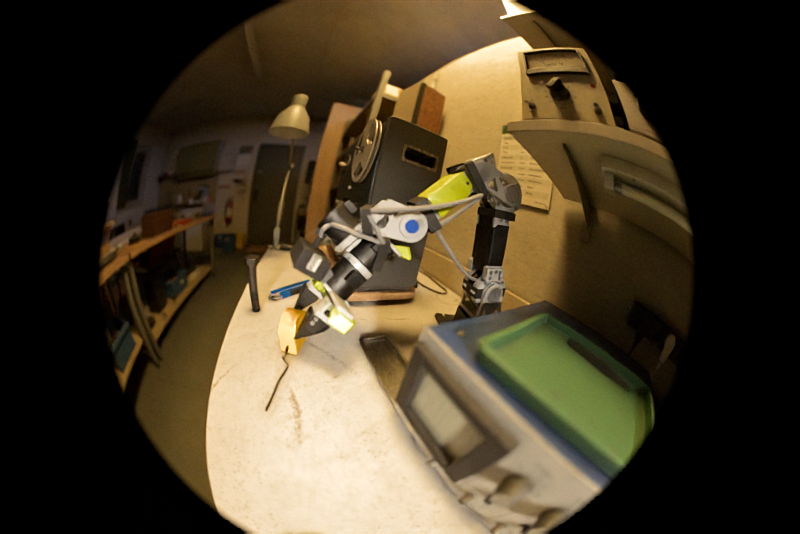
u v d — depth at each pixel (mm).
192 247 2041
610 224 232
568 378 107
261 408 161
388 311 484
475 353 145
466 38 525
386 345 353
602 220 251
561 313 276
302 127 439
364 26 499
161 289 696
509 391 104
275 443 125
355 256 296
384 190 396
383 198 403
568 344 161
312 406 197
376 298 487
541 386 102
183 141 1271
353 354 316
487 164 257
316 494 83
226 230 2740
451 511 77
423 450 155
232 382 172
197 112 932
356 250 295
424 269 868
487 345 128
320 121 2760
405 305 533
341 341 340
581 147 118
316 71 1168
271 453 110
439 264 780
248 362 219
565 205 344
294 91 1556
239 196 2646
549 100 118
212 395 133
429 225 282
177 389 408
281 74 1048
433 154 407
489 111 500
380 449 161
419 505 89
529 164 416
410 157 436
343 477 114
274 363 241
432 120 674
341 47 785
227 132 1895
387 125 340
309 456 128
